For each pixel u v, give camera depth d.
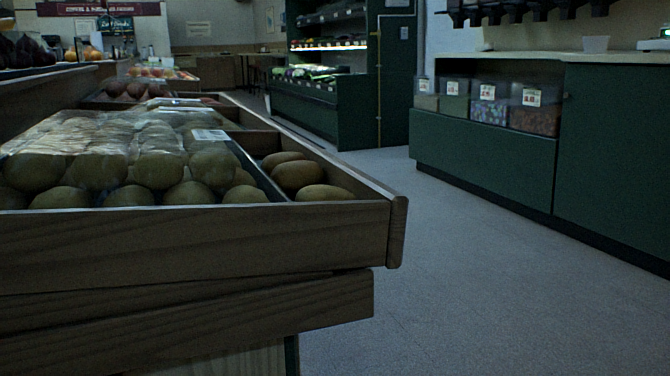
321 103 5.017
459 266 2.226
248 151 1.125
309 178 0.804
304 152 0.950
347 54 6.501
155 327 0.522
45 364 0.494
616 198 2.154
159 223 0.511
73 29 9.305
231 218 0.535
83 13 9.284
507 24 3.542
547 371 1.499
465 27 4.109
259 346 0.664
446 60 3.855
